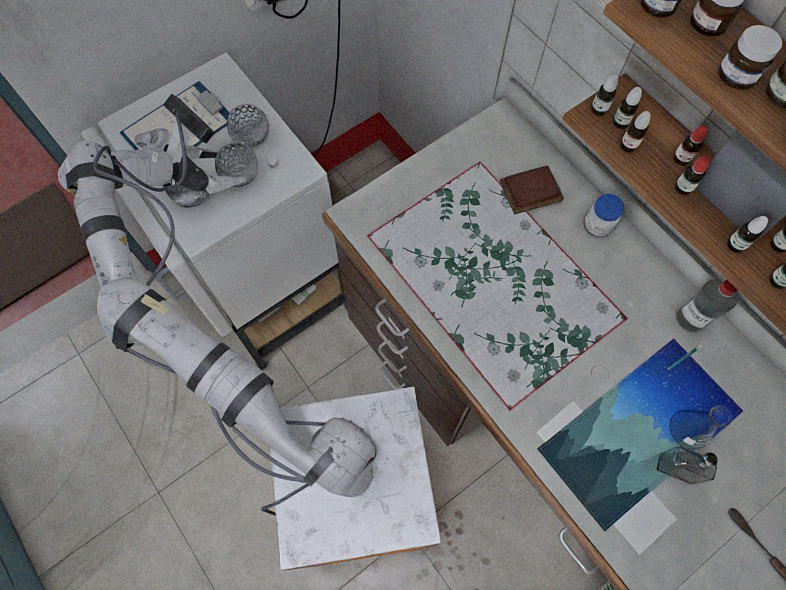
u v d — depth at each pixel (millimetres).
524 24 1486
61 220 2540
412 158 1632
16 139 2699
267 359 2324
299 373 2303
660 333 1448
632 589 1248
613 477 1327
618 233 1546
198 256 1478
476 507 2124
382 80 2328
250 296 1799
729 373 1412
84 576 2051
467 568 2053
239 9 1718
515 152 1637
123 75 1652
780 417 1374
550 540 2084
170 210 1509
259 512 2122
